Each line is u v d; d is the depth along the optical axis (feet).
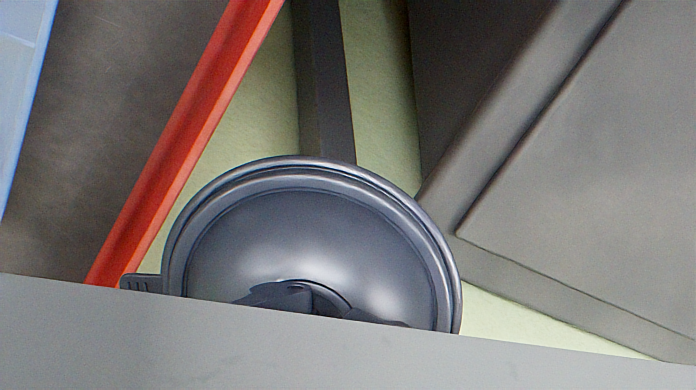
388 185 0.672
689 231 2.452
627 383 0.424
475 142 2.180
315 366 0.368
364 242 0.651
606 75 2.094
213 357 0.356
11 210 1.413
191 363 0.347
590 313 2.627
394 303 0.663
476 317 2.595
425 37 2.672
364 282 0.649
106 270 1.484
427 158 2.398
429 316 0.695
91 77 1.303
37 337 0.340
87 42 1.272
